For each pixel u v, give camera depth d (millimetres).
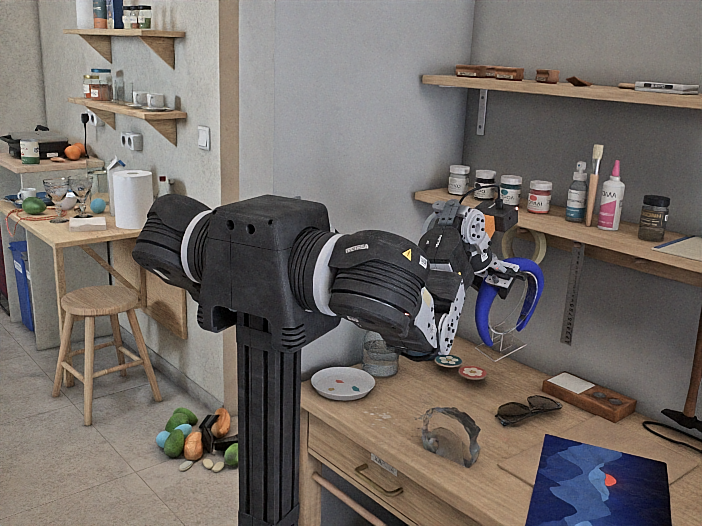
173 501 2295
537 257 1464
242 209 839
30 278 3254
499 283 1192
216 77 2445
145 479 2404
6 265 3579
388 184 1526
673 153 1277
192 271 901
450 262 1040
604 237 1233
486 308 1259
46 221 2722
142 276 3115
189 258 892
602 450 1251
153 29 2750
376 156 1483
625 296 1395
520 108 1514
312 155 1374
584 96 1213
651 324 1362
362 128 1440
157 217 927
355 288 775
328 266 814
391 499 1288
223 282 859
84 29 2844
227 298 862
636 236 1250
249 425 936
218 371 2781
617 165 1261
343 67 1370
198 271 895
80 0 2920
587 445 1262
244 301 850
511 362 1619
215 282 865
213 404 2846
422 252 801
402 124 1509
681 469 1209
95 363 3249
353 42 1371
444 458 1223
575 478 1170
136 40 2880
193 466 2492
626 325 1403
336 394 1425
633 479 1174
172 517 2217
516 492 1135
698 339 1237
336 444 1394
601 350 1456
